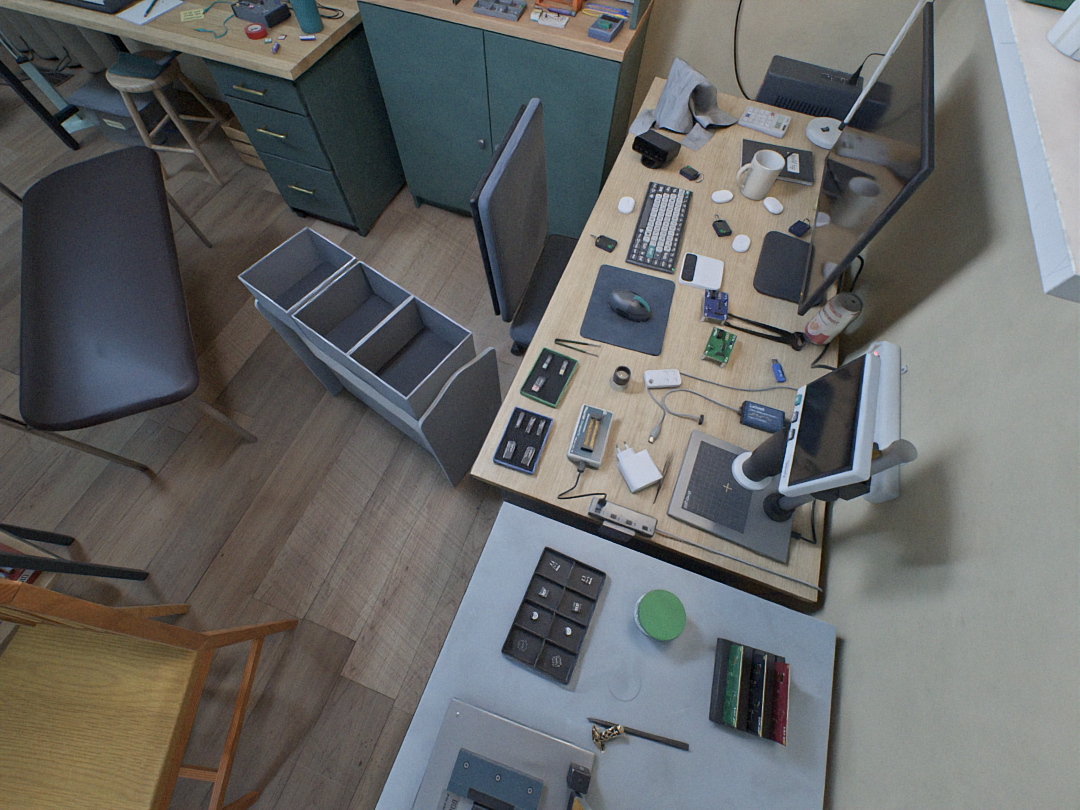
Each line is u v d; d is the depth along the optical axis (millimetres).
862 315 1001
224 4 1556
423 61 1523
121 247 1404
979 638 493
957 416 634
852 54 1412
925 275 820
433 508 1539
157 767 849
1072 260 269
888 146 729
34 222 1445
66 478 1533
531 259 1328
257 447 1610
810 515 825
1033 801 392
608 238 1099
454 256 2051
